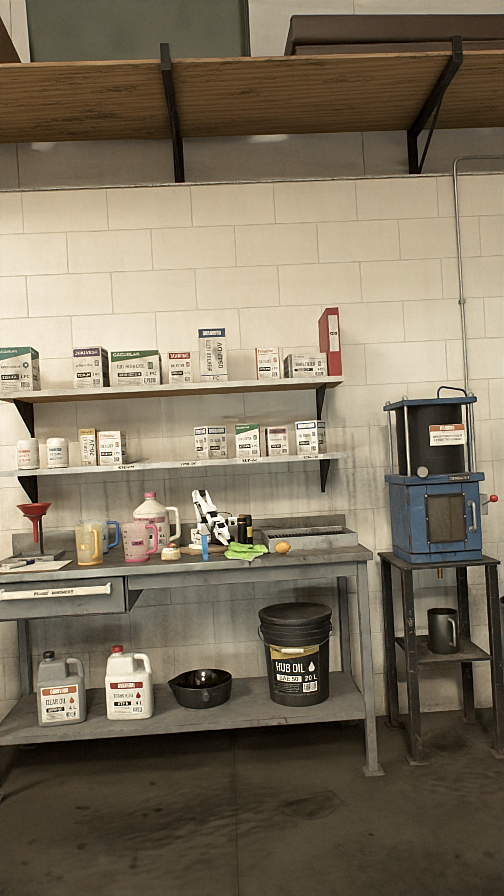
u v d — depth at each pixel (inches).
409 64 106.41
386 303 124.46
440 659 105.25
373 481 124.08
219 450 113.88
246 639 122.76
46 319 121.56
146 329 122.37
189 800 96.74
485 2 130.99
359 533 123.88
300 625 104.37
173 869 80.64
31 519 111.74
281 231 123.67
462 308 124.04
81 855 84.58
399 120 124.45
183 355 112.02
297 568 101.39
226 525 104.38
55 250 121.73
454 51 103.76
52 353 121.56
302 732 118.12
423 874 77.10
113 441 110.86
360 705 104.43
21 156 127.42
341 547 106.46
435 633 108.20
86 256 121.98
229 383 110.67
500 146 131.62
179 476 122.44
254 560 99.72
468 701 118.59
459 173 124.90
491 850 80.93
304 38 107.18
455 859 79.56
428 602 124.37
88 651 121.42
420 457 106.94
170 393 116.26
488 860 79.02
